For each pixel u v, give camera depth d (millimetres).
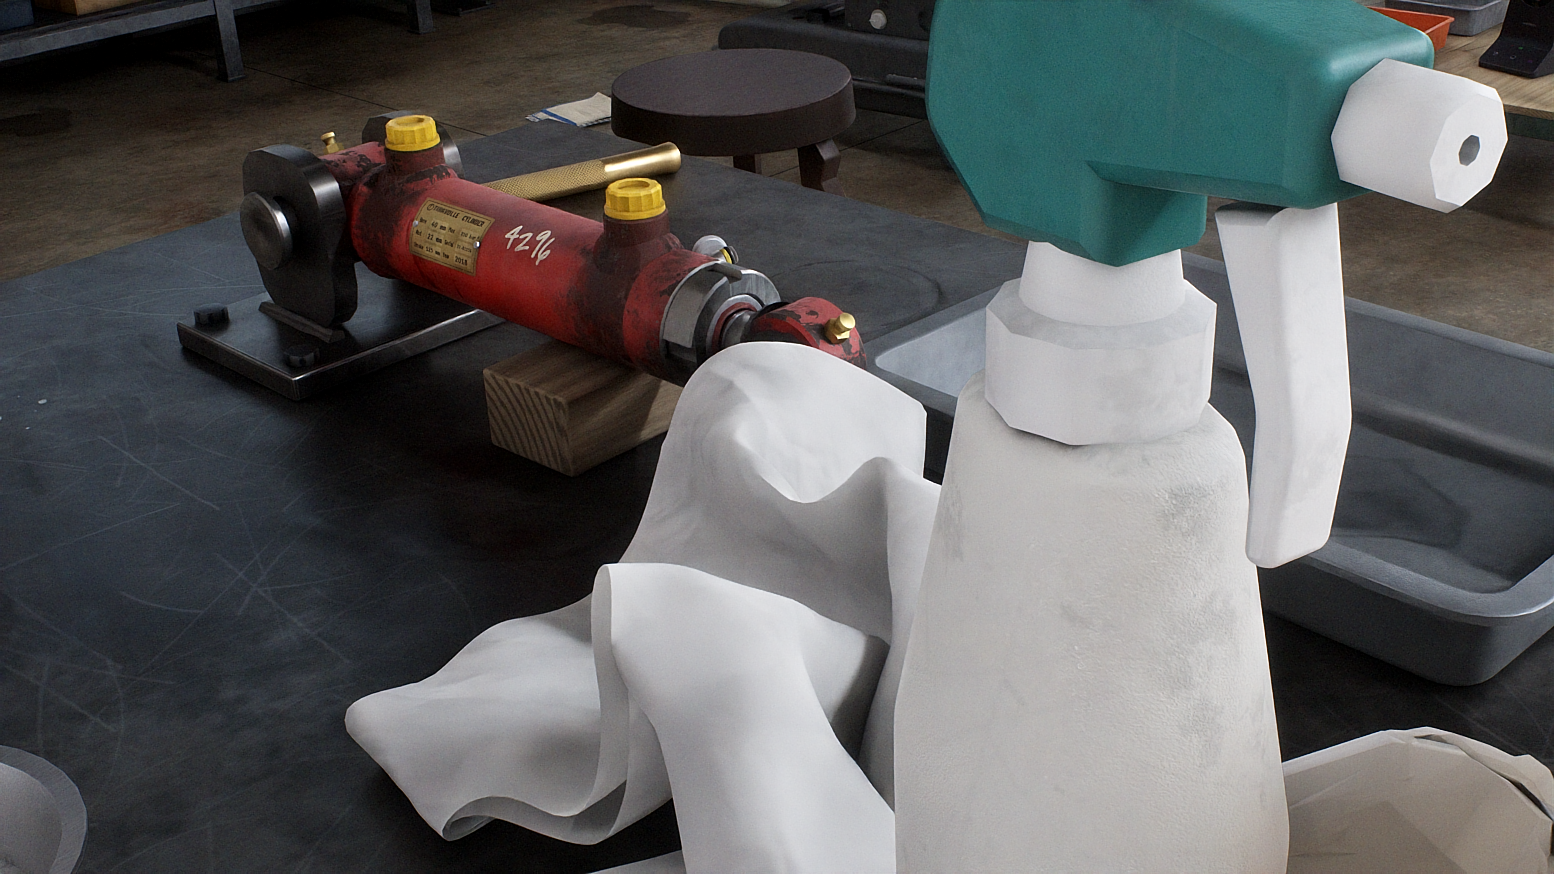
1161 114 243
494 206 734
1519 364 665
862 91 3917
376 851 499
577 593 619
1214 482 272
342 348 789
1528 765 445
